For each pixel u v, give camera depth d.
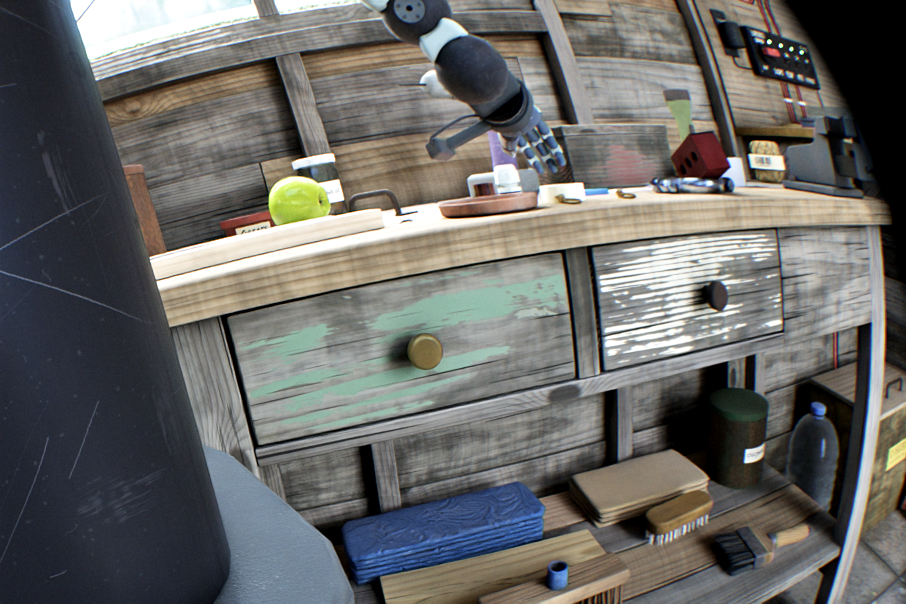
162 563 0.085
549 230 0.465
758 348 0.464
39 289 0.070
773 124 0.655
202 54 0.933
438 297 0.535
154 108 1.028
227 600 0.093
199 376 0.603
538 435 1.131
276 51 0.911
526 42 0.838
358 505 1.246
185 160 1.058
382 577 1.042
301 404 0.595
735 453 0.811
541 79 0.861
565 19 0.789
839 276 0.378
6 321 0.069
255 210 1.073
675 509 0.812
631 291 0.488
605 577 0.731
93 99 0.076
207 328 0.585
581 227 0.456
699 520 0.817
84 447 0.076
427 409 0.577
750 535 0.670
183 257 0.631
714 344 0.480
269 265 0.526
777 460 1.001
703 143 0.415
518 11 0.780
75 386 0.074
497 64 0.392
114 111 1.039
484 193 0.606
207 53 0.931
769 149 0.524
